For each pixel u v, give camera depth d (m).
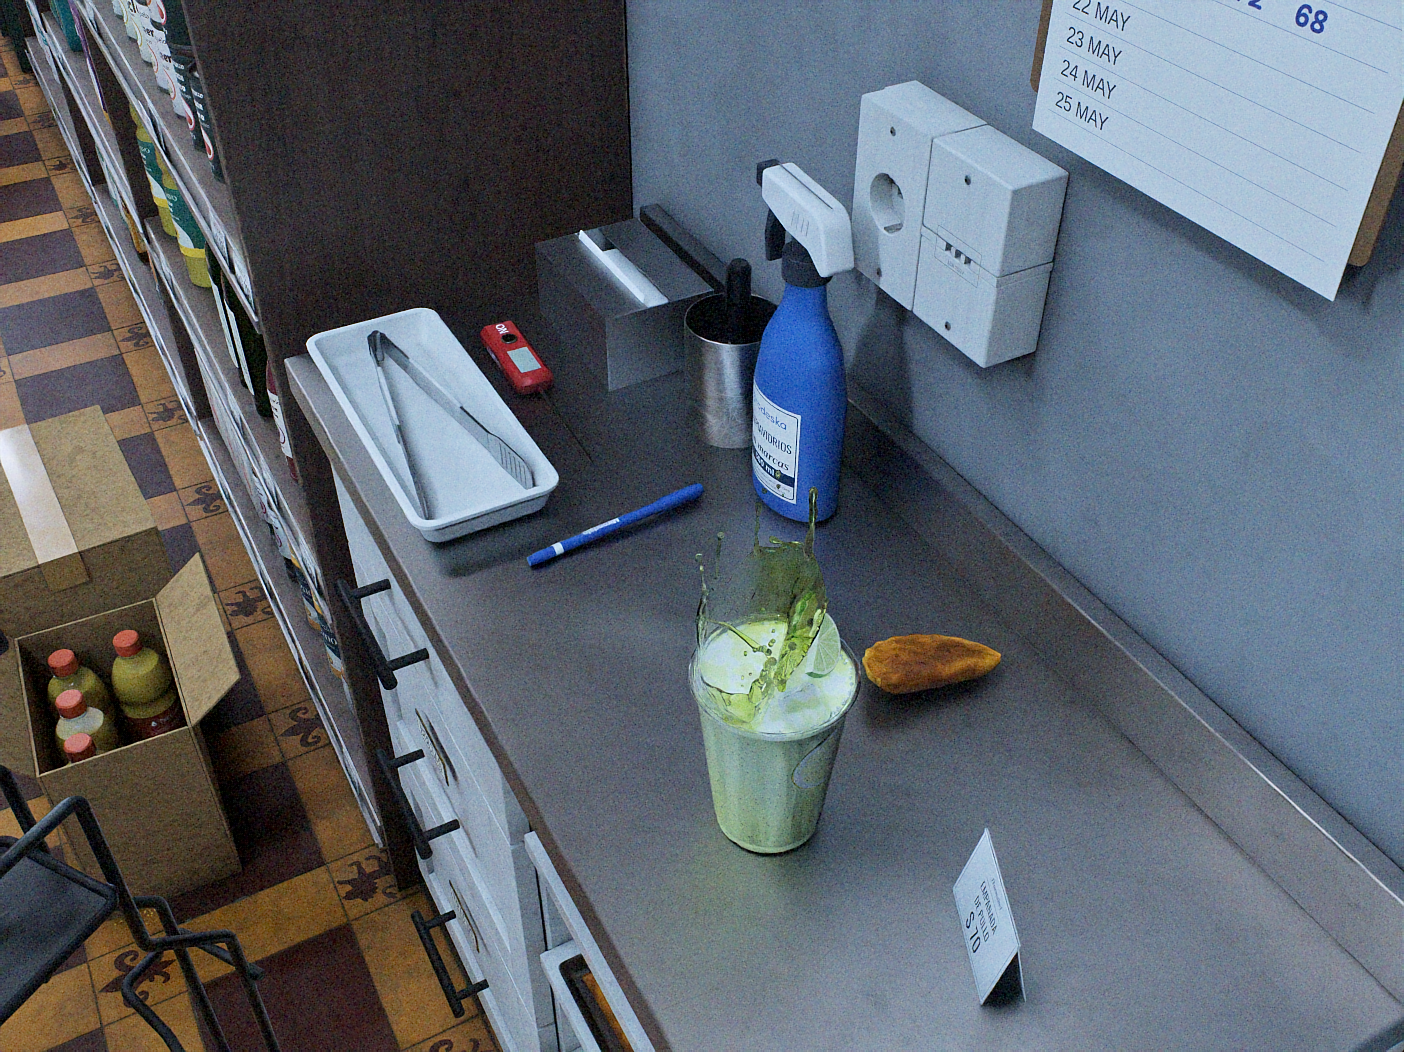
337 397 1.093
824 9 0.942
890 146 0.849
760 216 1.116
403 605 1.152
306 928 1.732
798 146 1.028
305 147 1.148
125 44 1.664
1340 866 0.727
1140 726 0.843
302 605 2.015
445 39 1.153
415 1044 1.612
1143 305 0.755
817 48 0.964
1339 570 0.690
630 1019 0.919
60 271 2.998
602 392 1.151
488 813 1.099
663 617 0.942
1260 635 0.754
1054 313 0.825
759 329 1.099
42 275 2.984
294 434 1.303
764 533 1.011
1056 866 0.785
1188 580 0.792
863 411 1.027
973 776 0.835
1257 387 0.701
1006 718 0.872
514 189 1.266
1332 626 0.706
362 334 1.178
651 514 1.018
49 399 2.624
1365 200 0.582
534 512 1.026
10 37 4.042
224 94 1.092
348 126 1.156
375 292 1.258
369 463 1.075
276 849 1.824
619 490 1.050
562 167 1.277
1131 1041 0.703
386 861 1.810
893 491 1.022
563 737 0.859
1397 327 0.617
